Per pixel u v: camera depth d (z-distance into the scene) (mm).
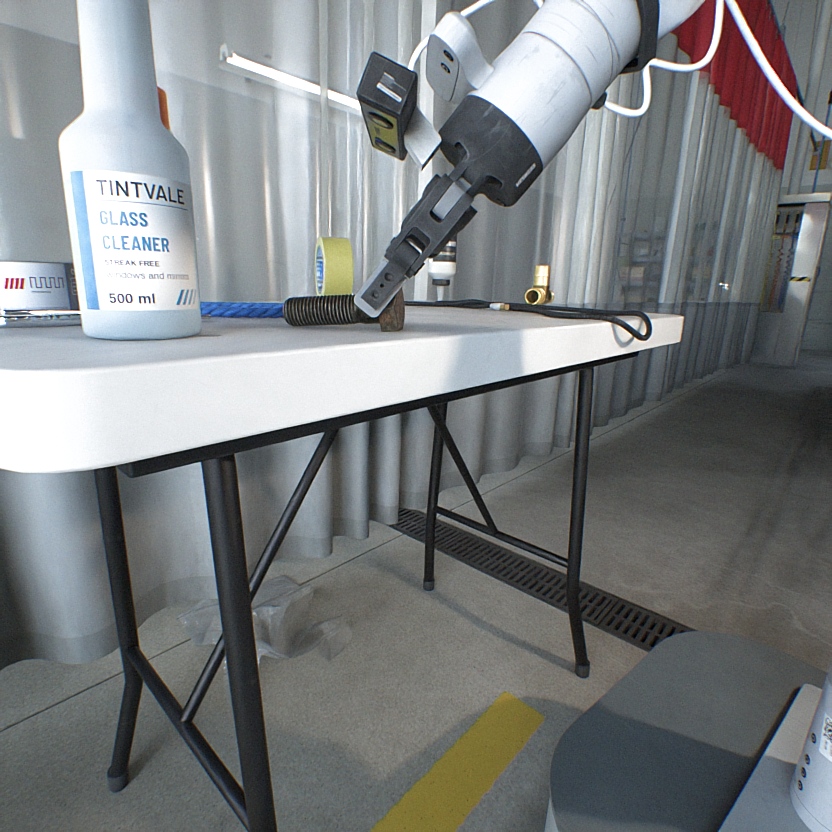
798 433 2866
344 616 1171
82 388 199
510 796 761
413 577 1337
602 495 1911
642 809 458
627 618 1195
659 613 1214
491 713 914
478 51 305
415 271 329
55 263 458
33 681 941
